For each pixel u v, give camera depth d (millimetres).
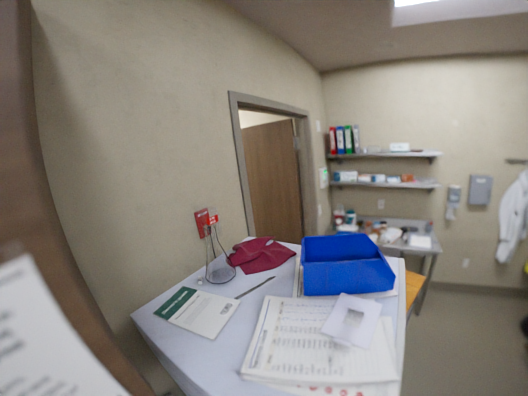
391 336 317
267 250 761
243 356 340
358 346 309
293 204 1985
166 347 362
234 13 830
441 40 1003
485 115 1192
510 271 1307
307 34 1188
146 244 600
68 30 304
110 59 426
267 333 382
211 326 422
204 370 310
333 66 1850
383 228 1963
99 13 353
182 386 485
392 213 2063
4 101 88
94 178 451
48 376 110
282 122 1781
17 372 88
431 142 1608
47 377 108
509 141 1109
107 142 472
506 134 1111
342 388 244
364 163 2097
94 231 456
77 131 395
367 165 2084
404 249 1604
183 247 728
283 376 280
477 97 1188
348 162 2199
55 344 124
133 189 556
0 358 80
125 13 416
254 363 313
